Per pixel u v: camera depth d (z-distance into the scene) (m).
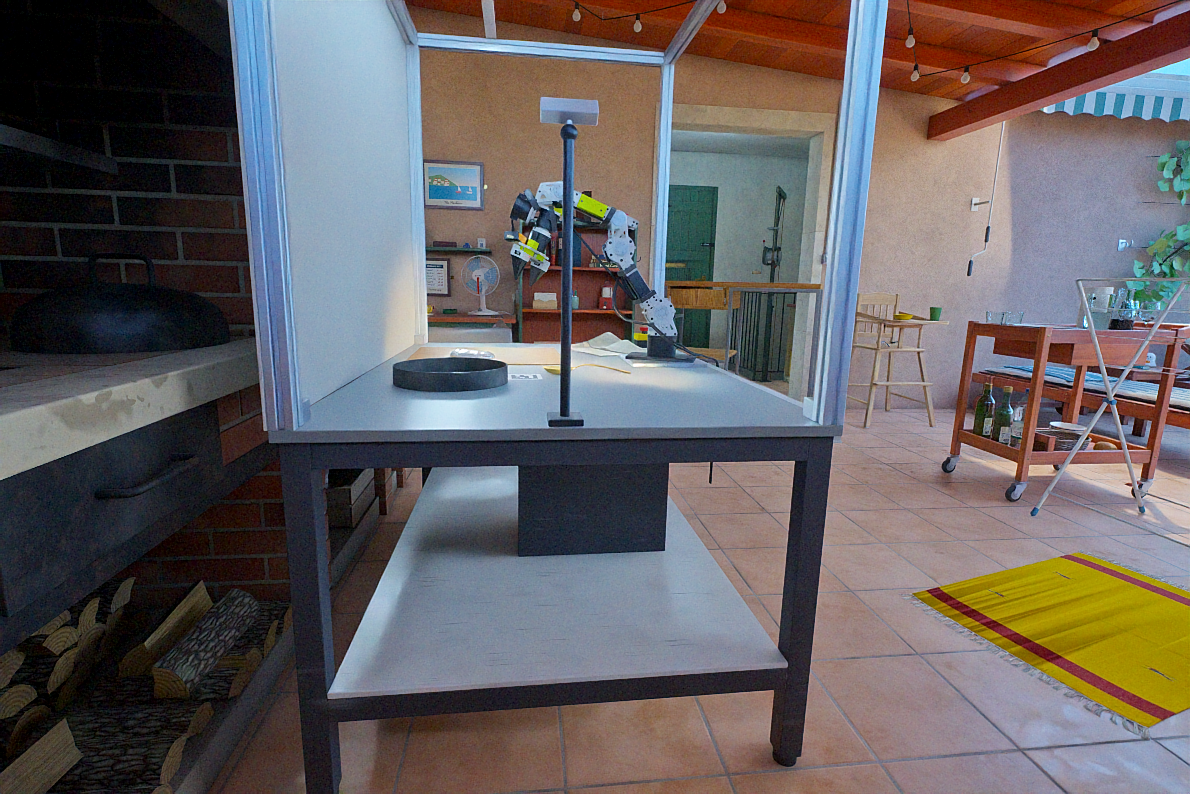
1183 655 1.539
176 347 1.111
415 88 2.024
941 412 4.613
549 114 0.888
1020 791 1.109
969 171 4.426
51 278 1.331
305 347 1.052
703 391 1.320
